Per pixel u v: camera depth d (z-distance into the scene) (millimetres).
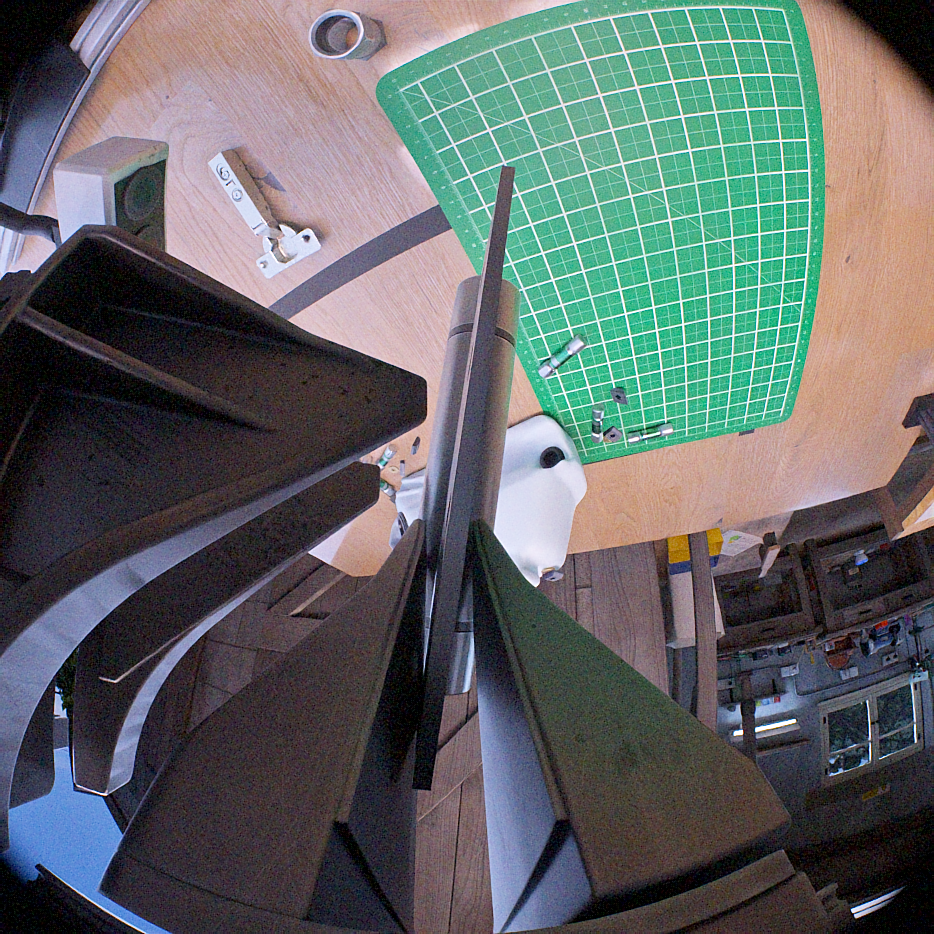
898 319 223
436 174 218
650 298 283
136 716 62
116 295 51
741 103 136
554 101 168
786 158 156
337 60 148
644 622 717
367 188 229
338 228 256
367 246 270
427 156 207
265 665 998
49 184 160
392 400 77
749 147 161
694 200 207
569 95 163
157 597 73
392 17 125
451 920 464
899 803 998
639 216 227
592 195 220
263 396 62
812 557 2315
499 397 101
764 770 1986
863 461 416
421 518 98
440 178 221
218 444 54
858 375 297
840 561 2317
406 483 527
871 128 101
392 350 360
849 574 2287
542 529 356
